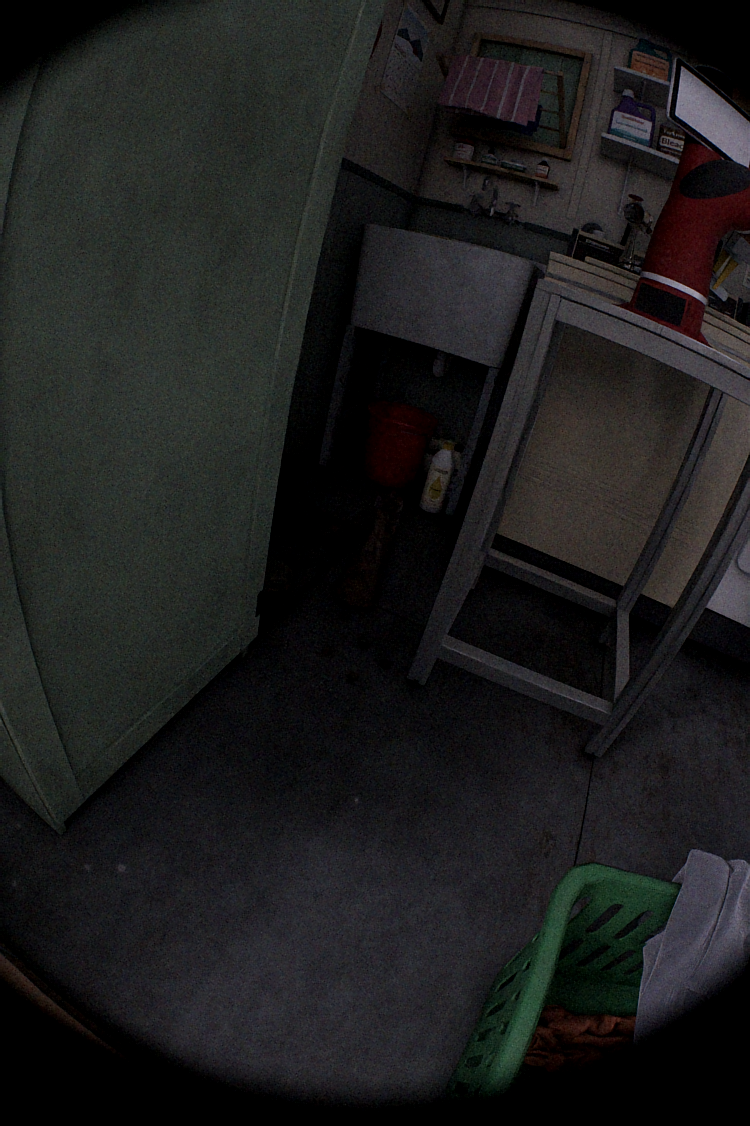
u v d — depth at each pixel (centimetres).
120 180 32.7
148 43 25.0
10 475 36.4
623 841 77.7
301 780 81.4
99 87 24.6
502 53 139.8
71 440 41.9
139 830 64.8
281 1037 41.3
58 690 50.7
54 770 52.0
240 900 59.6
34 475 39.1
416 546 156.7
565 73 134.8
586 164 152.1
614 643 112.2
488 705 105.9
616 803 86.0
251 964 50.8
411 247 142.9
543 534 144.3
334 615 121.6
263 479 79.2
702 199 58.8
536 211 169.7
